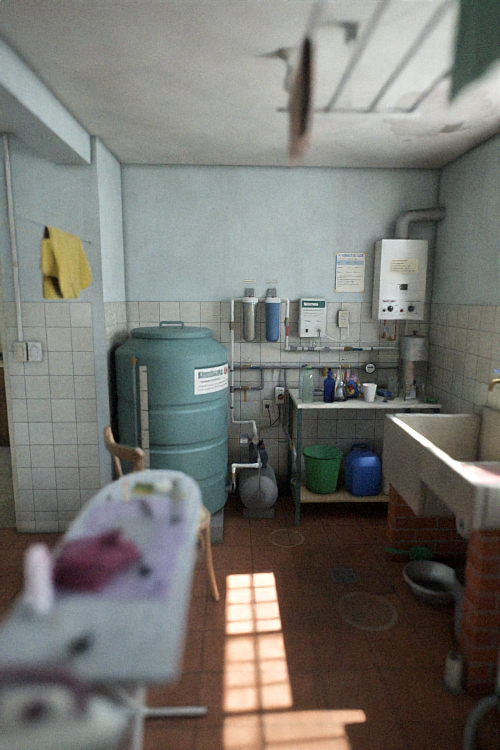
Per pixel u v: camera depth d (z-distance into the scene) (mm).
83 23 1599
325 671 1981
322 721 1750
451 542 2779
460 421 2730
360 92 2122
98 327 2906
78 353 2924
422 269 3333
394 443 2576
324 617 2312
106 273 2945
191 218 3386
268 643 2137
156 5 1496
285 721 1749
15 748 693
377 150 2965
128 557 1176
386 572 2691
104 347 2927
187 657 2052
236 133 2669
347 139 2760
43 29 1638
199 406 2920
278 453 3700
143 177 3329
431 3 1478
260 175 3353
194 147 2928
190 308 3488
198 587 2540
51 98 2151
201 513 2390
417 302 3370
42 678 719
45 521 3101
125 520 1417
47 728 715
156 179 3334
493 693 1875
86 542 1194
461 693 1871
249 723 1740
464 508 1797
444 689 1895
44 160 2735
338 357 3588
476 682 1864
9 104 1881
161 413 2852
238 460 3698
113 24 1603
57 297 2309
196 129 2610
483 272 2802
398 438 2514
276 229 3418
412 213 3303
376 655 2071
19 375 2935
